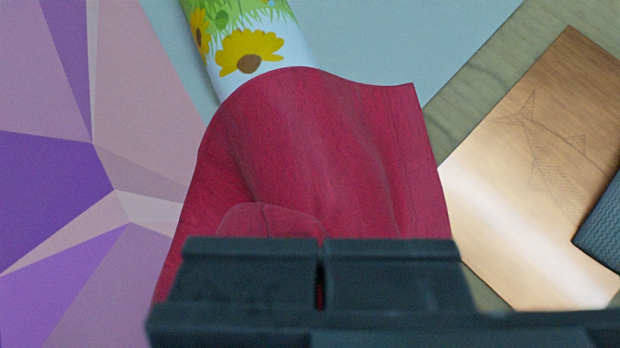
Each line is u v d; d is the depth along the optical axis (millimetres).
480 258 237
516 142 248
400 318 62
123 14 323
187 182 280
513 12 269
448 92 265
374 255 77
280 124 208
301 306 64
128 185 287
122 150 294
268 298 71
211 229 264
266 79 215
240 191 257
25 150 310
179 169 283
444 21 275
